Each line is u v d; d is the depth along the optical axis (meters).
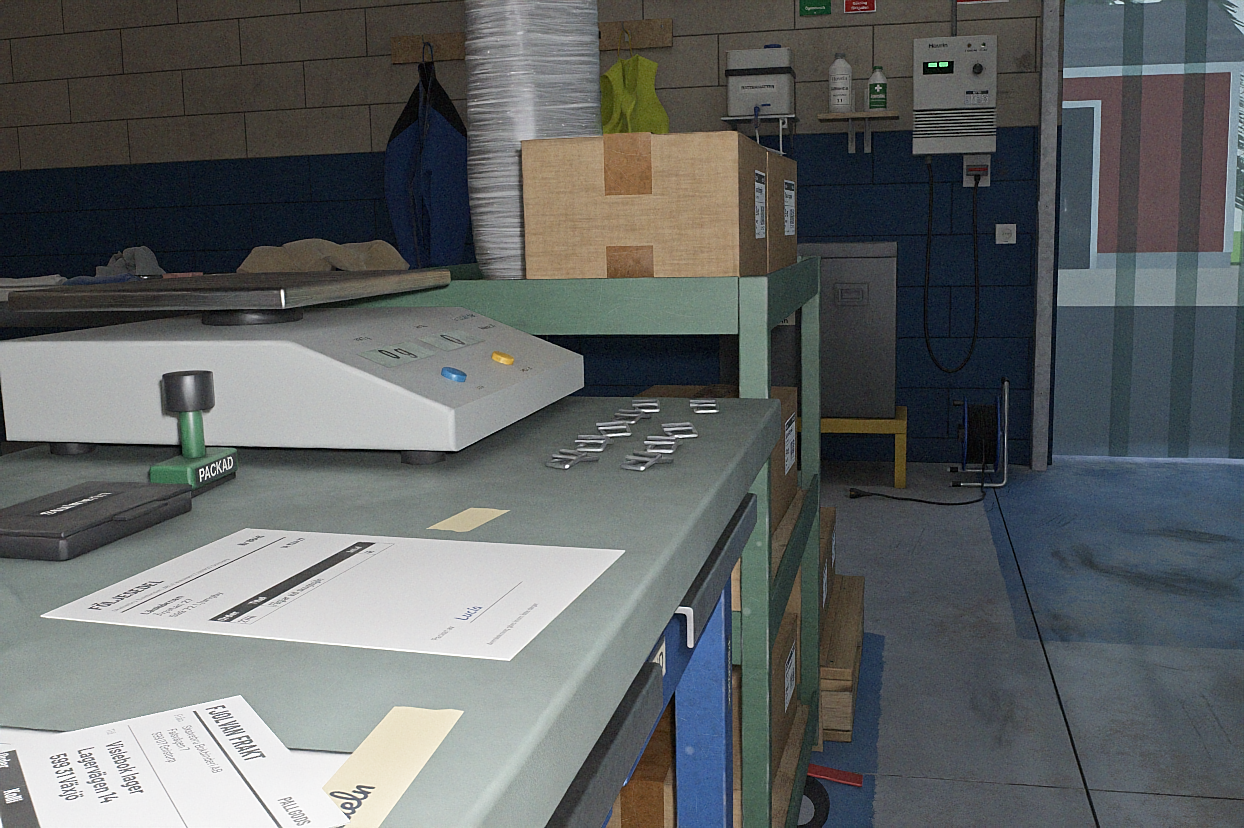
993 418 4.244
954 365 4.620
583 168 1.175
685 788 1.041
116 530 0.603
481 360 0.913
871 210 4.598
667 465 0.767
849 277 4.214
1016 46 4.380
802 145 4.619
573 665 0.419
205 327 0.911
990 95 4.276
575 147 1.174
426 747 0.353
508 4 1.545
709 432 0.885
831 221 4.640
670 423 0.879
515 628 0.458
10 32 5.349
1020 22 4.363
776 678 1.604
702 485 0.705
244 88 5.124
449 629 0.458
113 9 5.209
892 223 4.588
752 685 1.175
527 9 1.529
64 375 0.823
